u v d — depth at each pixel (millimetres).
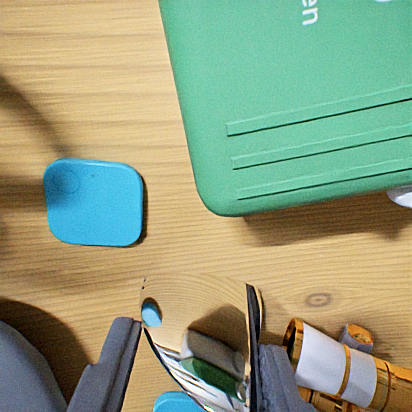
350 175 83
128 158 142
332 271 173
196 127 79
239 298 160
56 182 139
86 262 162
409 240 167
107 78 129
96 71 128
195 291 156
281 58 72
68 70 128
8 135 136
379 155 82
